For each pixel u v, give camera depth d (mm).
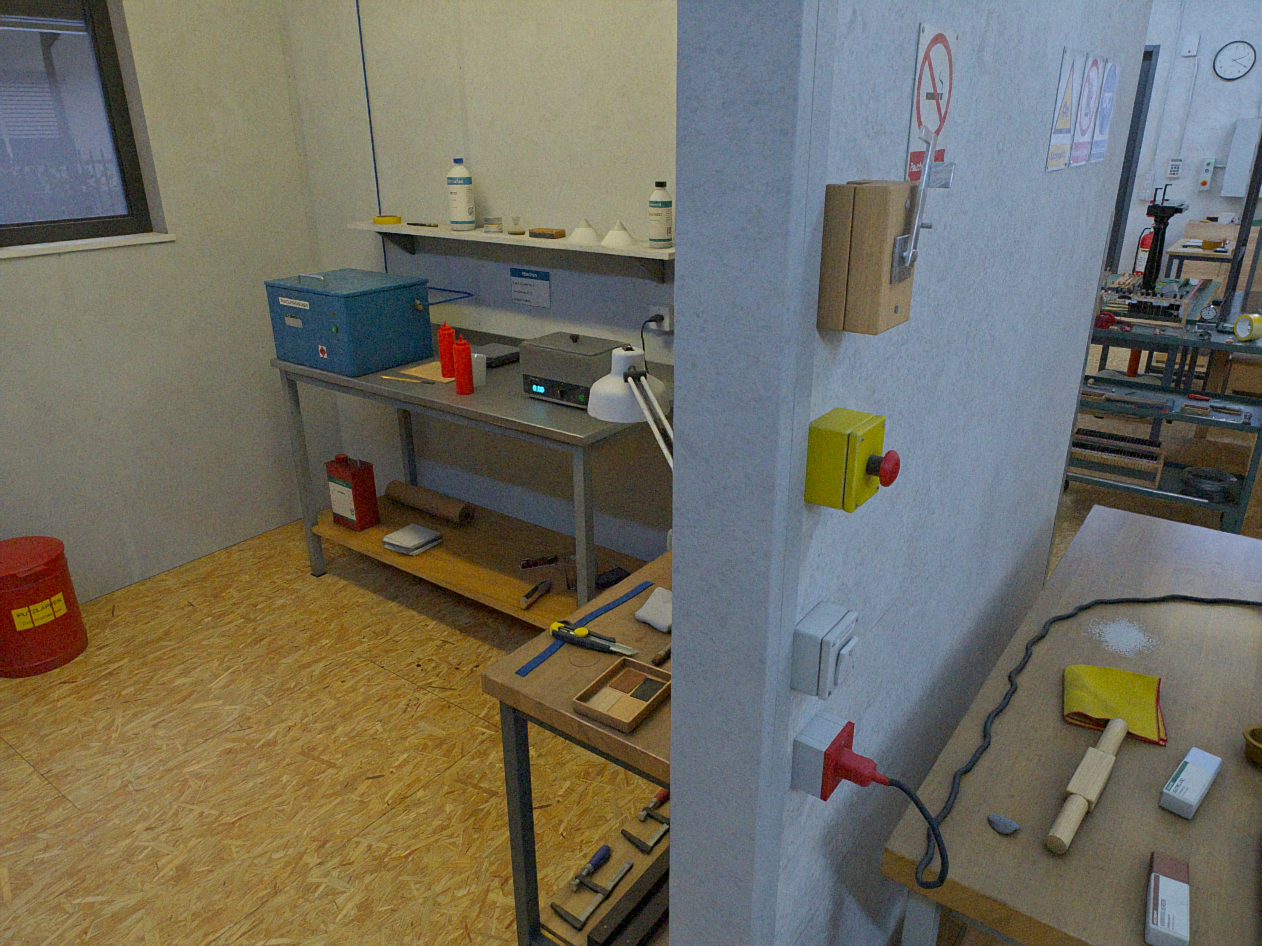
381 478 4103
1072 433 2334
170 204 3336
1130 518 2150
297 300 3061
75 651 3030
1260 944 1040
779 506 912
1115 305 4487
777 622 973
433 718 2718
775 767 1064
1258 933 1054
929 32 971
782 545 939
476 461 3662
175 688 2870
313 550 3524
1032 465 1991
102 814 2348
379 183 3501
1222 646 1627
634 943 1683
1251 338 3567
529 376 2729
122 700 2812
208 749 2589
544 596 2973
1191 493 3804
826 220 858
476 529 3465
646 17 2596
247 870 2169
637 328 2960
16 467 3105
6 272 2957
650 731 1379
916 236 860
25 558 2870
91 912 2056
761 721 1003
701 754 1077
